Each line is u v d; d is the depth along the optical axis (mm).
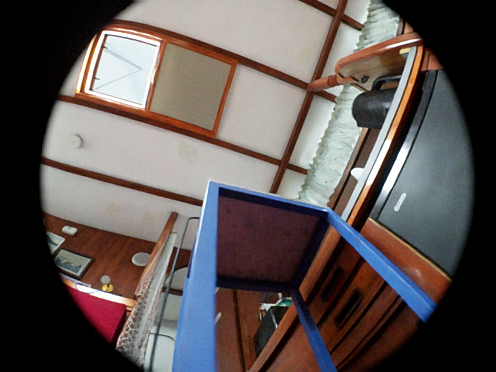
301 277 615
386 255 441
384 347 375
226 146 1455
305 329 502
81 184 1375
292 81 1364
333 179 1275
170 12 1134
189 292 168
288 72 1375
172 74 1223
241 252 569
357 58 696
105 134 1307
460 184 311
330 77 1076
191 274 190
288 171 1602
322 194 1329
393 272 319
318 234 569
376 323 403
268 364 760
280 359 696
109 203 1475
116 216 1521
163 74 1212
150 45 1231
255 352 1029
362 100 721
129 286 1165
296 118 1481
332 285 588
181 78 1243
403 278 302
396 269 327
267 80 1378
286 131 1504
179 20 1164
